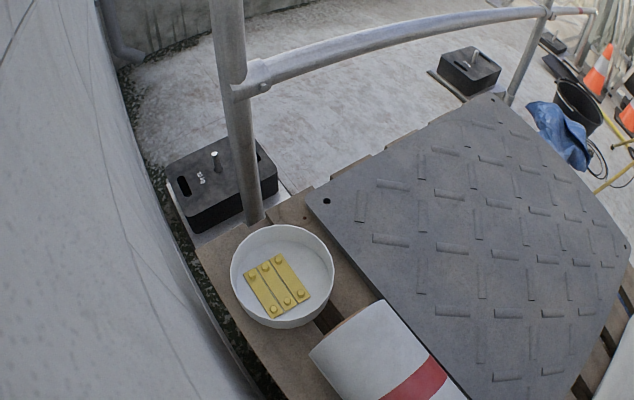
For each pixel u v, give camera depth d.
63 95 0.218
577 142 1.135
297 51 0.556
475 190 0.612
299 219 0.597
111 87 0.868
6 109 0.091
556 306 0.478
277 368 0.453
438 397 0.333
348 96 1.446
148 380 0.142
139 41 1.523
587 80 1.801
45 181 0.128
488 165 0.651
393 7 2.042
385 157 0.642
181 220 1.054
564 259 0.532
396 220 0.567
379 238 0.543
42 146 0.137
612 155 1.435
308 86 1.470
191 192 1.028
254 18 1.836
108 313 0.144
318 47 0.570
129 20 1.389
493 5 2.373
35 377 0.050
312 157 1.243
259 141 1.273
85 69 0.395
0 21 0.078
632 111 1.520
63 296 0.100
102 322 0.129
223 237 0.568
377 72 1.565
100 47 0.842
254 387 0.683
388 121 1.374
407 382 0.343
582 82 1.826
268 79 0.532
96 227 0.200
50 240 0.110
